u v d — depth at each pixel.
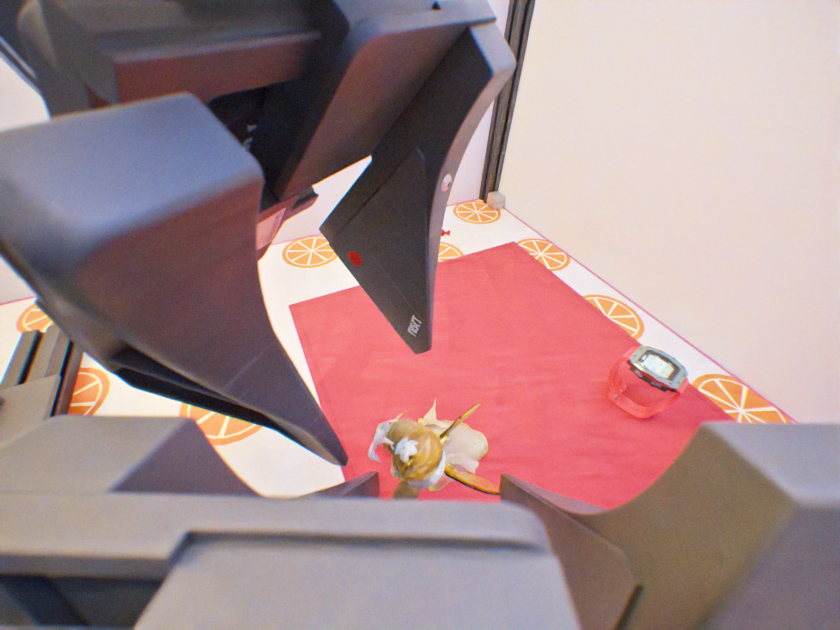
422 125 0.096
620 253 0.510
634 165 0.451
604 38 0.434
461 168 0.674
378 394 0.387
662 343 0.457
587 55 0.461
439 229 0.125
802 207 0.323
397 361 0.421
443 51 0.079
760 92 0.324
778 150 0.325
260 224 0.092
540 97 0.550
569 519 0.070
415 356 0.427
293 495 0.310
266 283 0.521
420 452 0.105
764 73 0.317
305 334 0.448
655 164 0.427
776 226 0.344
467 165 0.676
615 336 0.463
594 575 0.060
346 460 0.120
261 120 0.075
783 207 0.335
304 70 0.059
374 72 0.063
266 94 0.070
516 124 0.616
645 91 0.411
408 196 0.112
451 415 0.371
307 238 0.613
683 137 0.391
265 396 0.074
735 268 0.386
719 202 0.380
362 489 0.112
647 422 0.372
